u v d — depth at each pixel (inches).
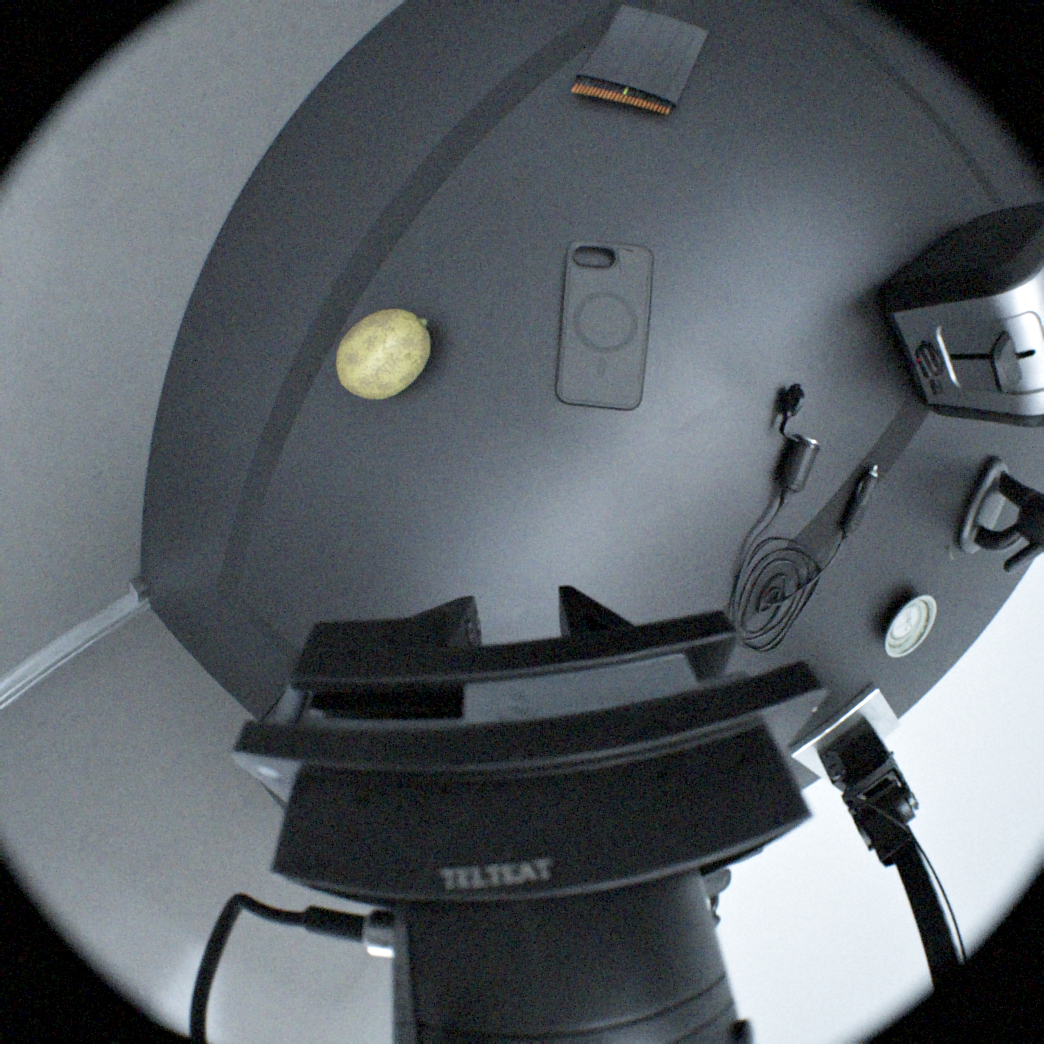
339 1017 8.15
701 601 14.46
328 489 15.48
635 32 6.38
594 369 11.88
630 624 3.93
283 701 2.30
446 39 7.65
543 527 14.48
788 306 10.24
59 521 11.49
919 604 12.25
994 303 3.96
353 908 16.57
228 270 12.63
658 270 10.76
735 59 6.36
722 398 11.85
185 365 14.65
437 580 16.04
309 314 12.99
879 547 12.29
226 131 7.61
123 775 12.50
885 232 7.96
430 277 11.97
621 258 10.46
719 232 9.84
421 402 13.60
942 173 5.39
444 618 2.86
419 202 10.95
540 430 13.29
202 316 13.59
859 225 8.24
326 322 13.02
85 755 10.95
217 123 6.89
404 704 2.56
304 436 14.83
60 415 9.16
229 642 21.08
